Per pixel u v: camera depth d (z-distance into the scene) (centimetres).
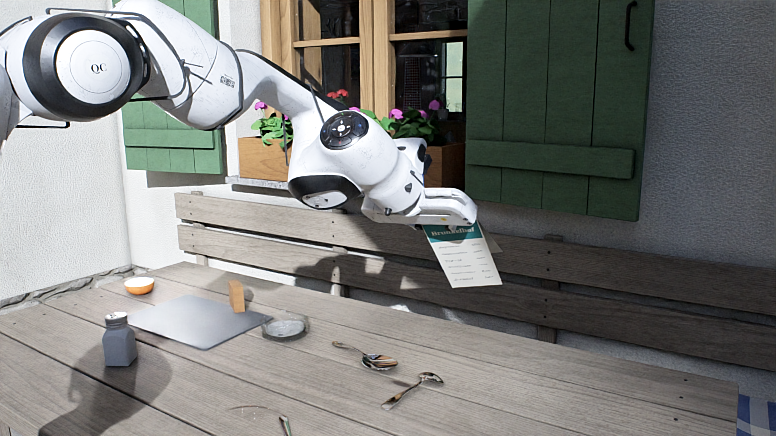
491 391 97.2
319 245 208.6
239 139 212.1
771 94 126.6
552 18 137.7
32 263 235.6
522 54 144.8
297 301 140.7
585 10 131.9
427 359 109.4
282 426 86.7
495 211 169.0
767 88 126.8
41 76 50.0
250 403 93.7
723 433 83.3
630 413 89.6
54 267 244.0
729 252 137.4
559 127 141.4
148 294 145.8
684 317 141.0
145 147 230.0
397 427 86.8
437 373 103.8
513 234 167.3
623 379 100.5
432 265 184.2
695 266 137.5
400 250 183.5
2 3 213.8
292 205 212.0
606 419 88.1
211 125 71.0
